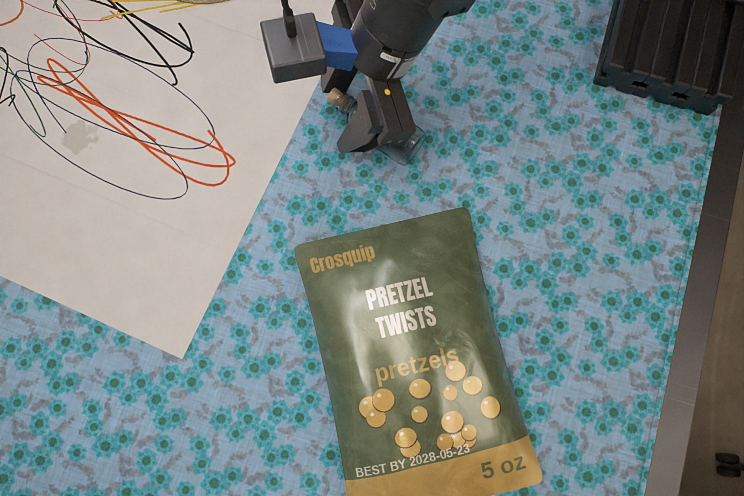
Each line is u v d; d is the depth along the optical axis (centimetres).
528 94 54.2
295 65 39.2
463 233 48.6
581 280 50.5
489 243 51.2
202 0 56.0
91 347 49.5
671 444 47.9
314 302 47.3
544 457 47.4
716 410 134.6
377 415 43.6
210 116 53.9
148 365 49.2
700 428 133.8
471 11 56.1
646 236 51.3
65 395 48.7
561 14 55.9
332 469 47.3
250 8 56.2
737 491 130.9
